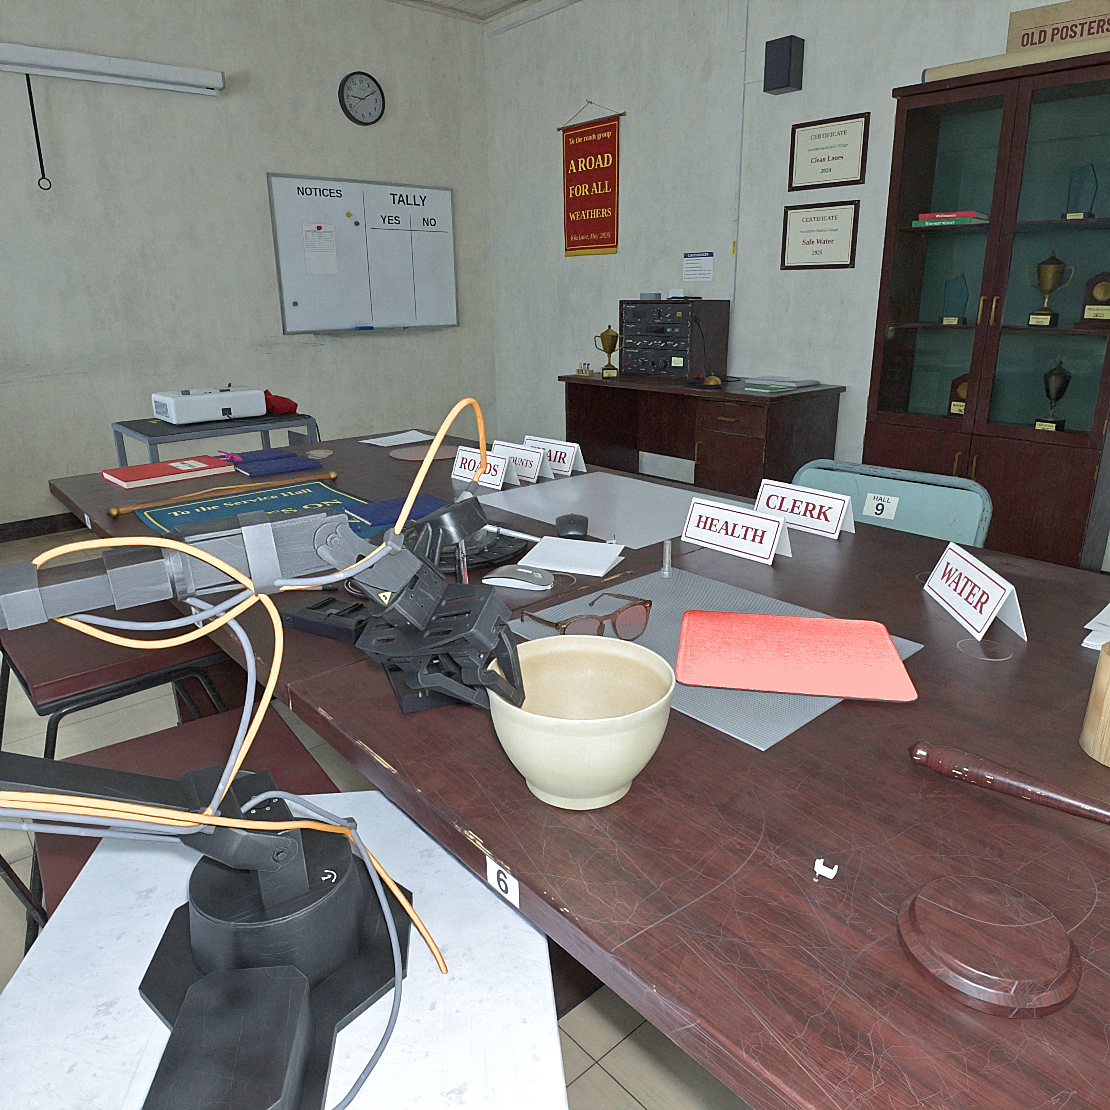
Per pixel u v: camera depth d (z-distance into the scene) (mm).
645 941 522
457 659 596
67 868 970
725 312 4157
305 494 1744
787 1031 454
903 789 681
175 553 491
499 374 5860
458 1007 576
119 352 4193
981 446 3040
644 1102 1169
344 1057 536
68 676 1487
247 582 508
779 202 3868
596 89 4569
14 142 3657
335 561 540
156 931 646
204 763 1201
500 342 5768
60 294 3944
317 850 624
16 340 3863
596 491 1743
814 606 1090
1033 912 506
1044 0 2846
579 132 4726
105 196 3971
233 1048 483
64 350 4016
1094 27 2550
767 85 3655
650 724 621
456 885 701
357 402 5208
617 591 1144
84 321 4046
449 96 5118
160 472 1907
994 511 3057
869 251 3587
